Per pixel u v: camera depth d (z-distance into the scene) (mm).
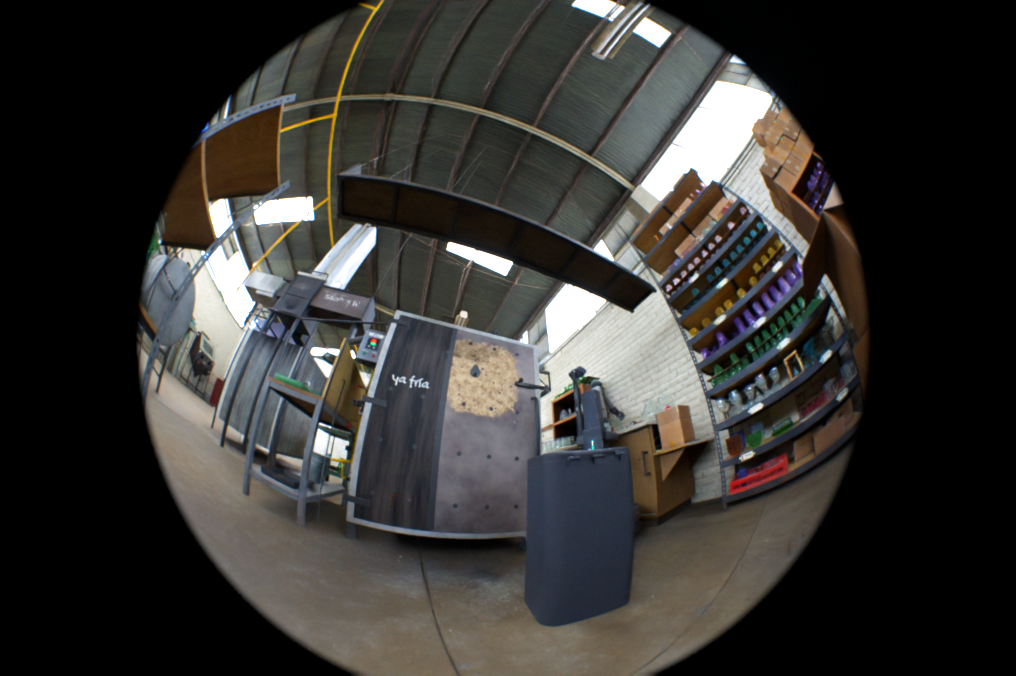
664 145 2253
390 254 5833
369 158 3480
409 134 3125
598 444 1457
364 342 1572
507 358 1826
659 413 1506
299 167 2772
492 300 6481
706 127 1315
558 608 306
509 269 5548
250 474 547
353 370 1597
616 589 335
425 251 5457
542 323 6751
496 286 6061
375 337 1634
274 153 325
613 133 2542
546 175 3580
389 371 1388
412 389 1392
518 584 592
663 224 2139
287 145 2064
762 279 849
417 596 399
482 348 1784
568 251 1729
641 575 456
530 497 677
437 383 1486
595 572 385
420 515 981
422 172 3857
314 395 1042
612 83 1709
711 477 1242
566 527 480
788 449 547
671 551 567
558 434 3251
